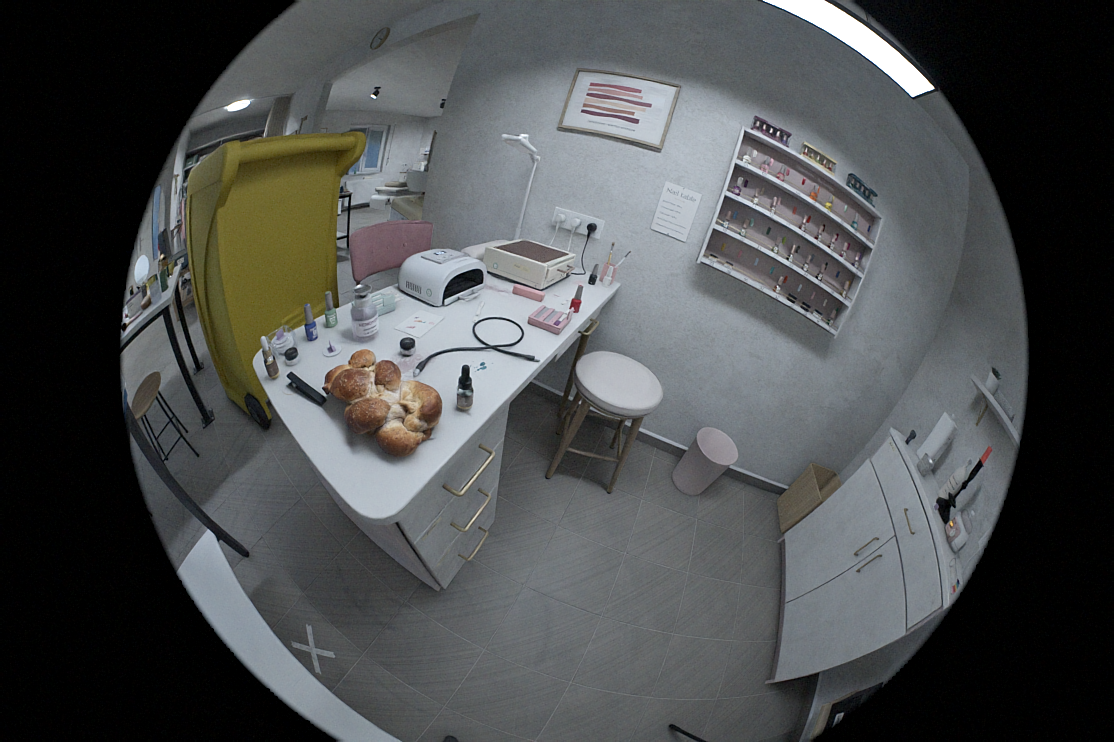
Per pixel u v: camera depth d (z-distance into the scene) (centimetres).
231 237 42.7
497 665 50.7
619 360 115.0
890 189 52.8
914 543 26.5
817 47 32.4
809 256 83.8
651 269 116.4
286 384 34.4
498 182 120.7
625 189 104.9
